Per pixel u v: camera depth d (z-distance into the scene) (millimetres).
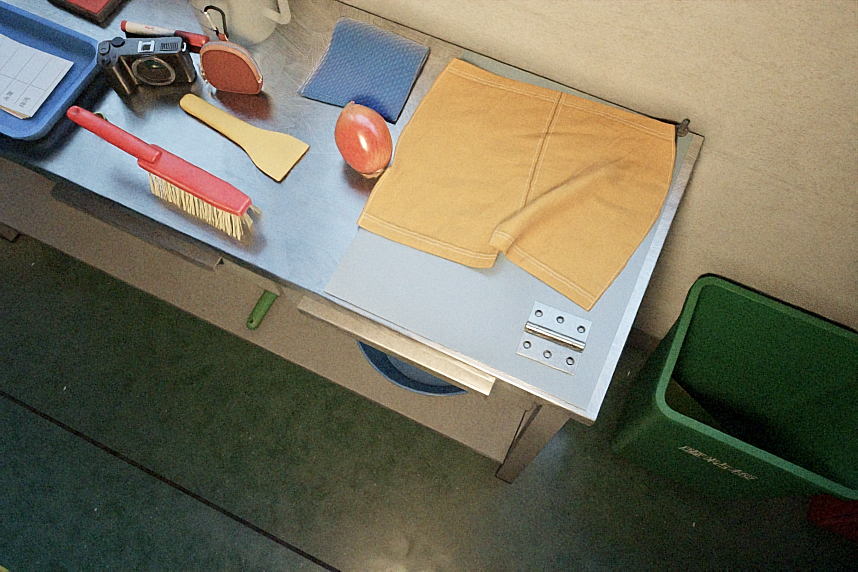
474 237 891
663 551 1489
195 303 1505
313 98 983
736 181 1020
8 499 1531
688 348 1422
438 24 1017
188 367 1654
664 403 1113
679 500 1532
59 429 1594
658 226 904
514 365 825
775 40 791
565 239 889
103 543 1495
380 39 999
